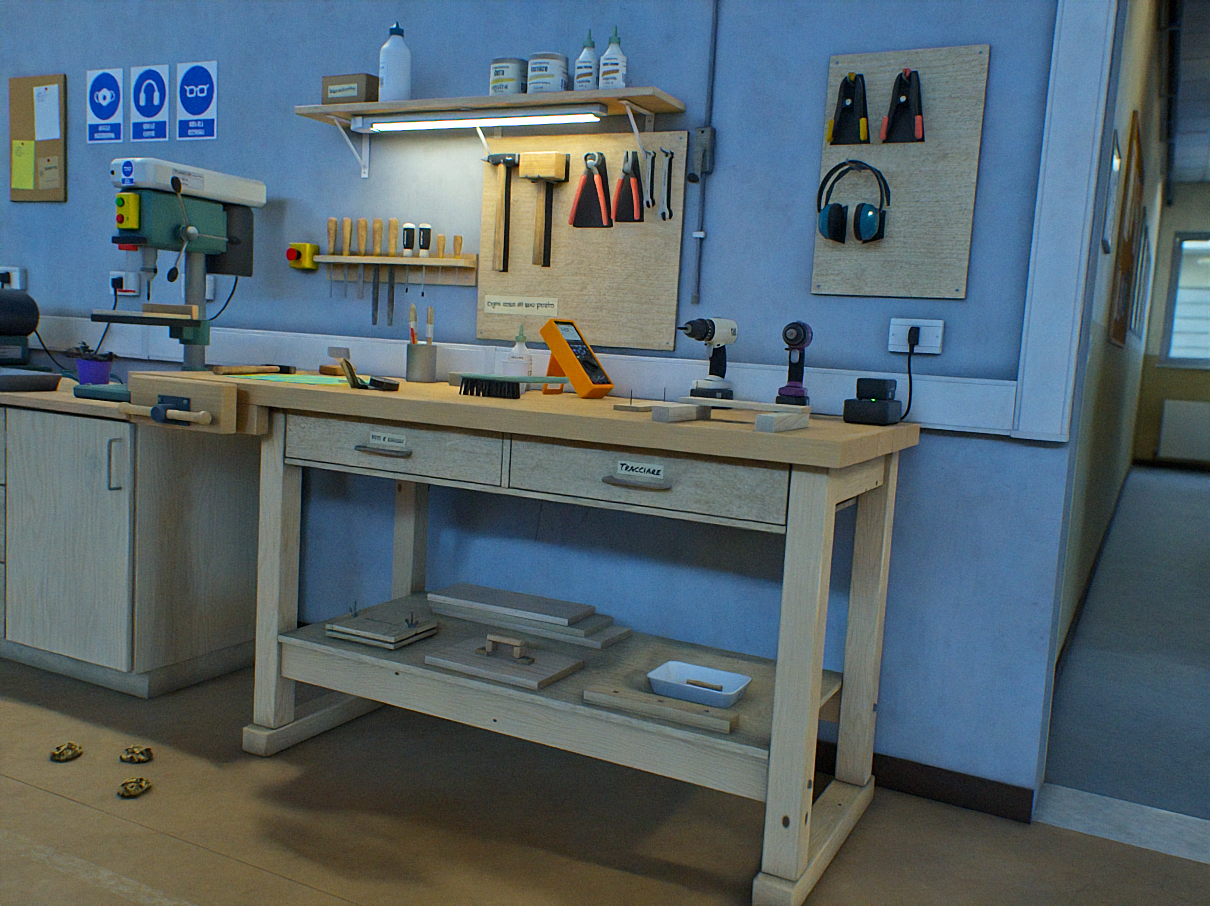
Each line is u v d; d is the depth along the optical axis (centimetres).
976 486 249.3
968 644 252.5
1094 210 234.2
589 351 274.9
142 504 285.7
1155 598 499.7
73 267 388.0
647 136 279.7
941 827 243.6
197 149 356.1
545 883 208.2
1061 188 231.3
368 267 325.2
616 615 295.4
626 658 255.8
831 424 226.8
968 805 254.0
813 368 259.4
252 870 207.1
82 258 385.5
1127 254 495.5
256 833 221.8
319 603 345.1
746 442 194.3
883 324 256.5
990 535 248.6
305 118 334.1
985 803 252.1
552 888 206.5
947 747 256.4
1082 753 295.4
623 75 270.8
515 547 309.1
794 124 263.2
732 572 278.7
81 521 292.2
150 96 363.9
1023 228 240.9
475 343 310.7
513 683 232.0
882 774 262.9
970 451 249.3
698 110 274.4
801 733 199.6
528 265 298.9
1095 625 440.9
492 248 304.0
